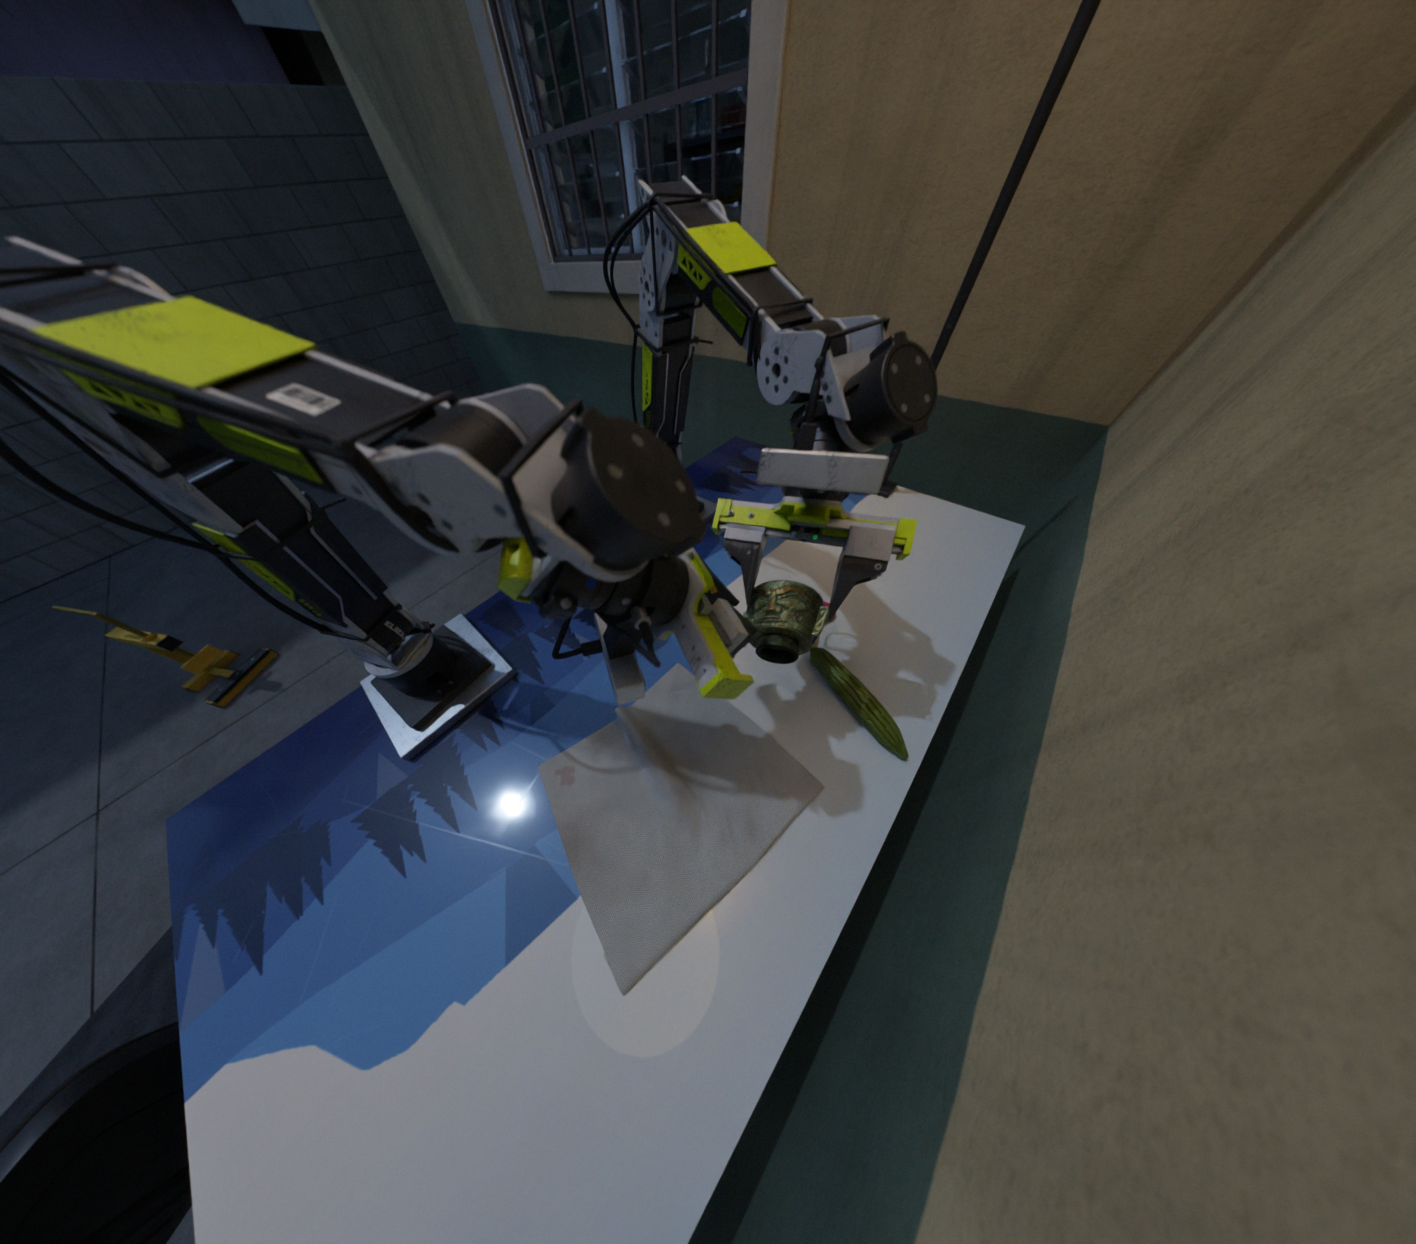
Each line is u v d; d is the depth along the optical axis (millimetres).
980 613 555
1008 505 946
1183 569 304
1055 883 244
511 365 2056
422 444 148
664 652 557
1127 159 537
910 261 768
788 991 312
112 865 1156
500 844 405
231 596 2037
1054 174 587
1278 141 461
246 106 2032
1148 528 388
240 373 150
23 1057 875
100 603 2109
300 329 2625
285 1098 292
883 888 472
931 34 573
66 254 1858
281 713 1492
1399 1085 99
